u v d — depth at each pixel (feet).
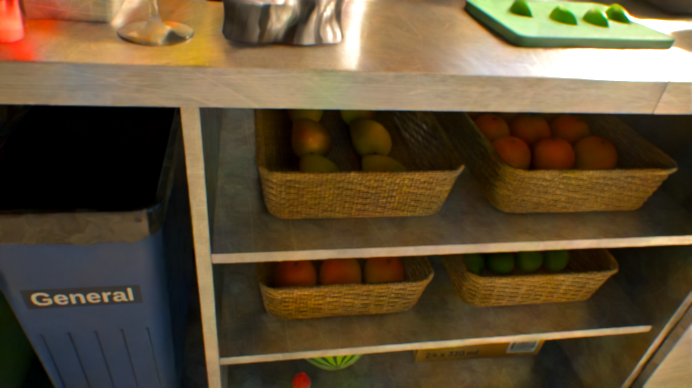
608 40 1.934
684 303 2.810
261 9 1.529
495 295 2.942
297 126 2.775
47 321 2.475
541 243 2.418
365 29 1.876
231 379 3.408
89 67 1.390
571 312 3.042
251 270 3.074
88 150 3.463
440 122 3.274
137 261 2.319
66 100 1.434
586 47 1.931
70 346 2.619
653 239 2.535
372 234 2.336
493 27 2.022
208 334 2.323
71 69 1.385
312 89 1.536
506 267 3.160
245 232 2.261
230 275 3.023
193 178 1.809
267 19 1.553
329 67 1.528
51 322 2.484
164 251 2.427
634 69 1.789
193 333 3.687
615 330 2.982
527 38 1.855
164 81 1.447
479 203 2.629
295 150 2.702
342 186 2.265
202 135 1.763
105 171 3.574
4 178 2.429
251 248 2.178
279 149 2.854
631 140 2.860
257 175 2.646
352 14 2.023
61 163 3.153
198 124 1.686
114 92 1.443
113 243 2.229
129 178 3.636
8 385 2.996
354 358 3.313
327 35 1.673
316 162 2.436
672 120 2.848
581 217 2.613
